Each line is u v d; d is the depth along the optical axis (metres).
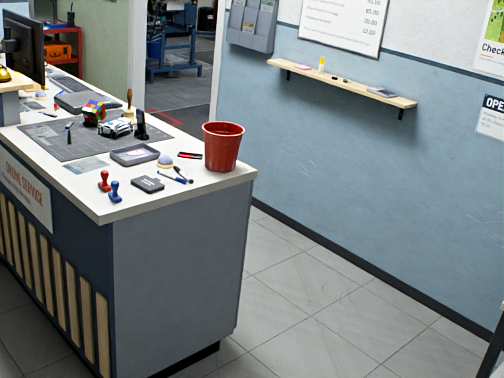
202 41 9.295
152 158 2.105
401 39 2.685
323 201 3.354
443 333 2.752
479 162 2.533
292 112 3.369
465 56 2.457
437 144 2.680
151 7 6.604
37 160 2.015
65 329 2.270
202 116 5.564
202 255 2.105
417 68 2.659
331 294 2.987
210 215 2.045
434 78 2.604
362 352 2.574
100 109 2.352
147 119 2.545
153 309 2.034
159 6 6.474
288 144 3.462
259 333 2.638
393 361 2.532
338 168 3.202
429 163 2.740
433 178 2.743
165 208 1.871
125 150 2.149
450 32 2.482
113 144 2.216
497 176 2.481
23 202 2.298
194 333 2.270
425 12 2.550
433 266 2.864
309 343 2.603
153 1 6.233
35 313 2.595
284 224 3.662
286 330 2.677
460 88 2.515
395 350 2.605
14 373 2.231
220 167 2.056
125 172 1.991
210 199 2.010
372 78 2.873
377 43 2.782
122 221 1.761
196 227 2.018
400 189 2.911
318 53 3.104
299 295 2.952
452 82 2.538
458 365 2.538
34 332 2.474
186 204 1.934
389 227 3.025
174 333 2.178
